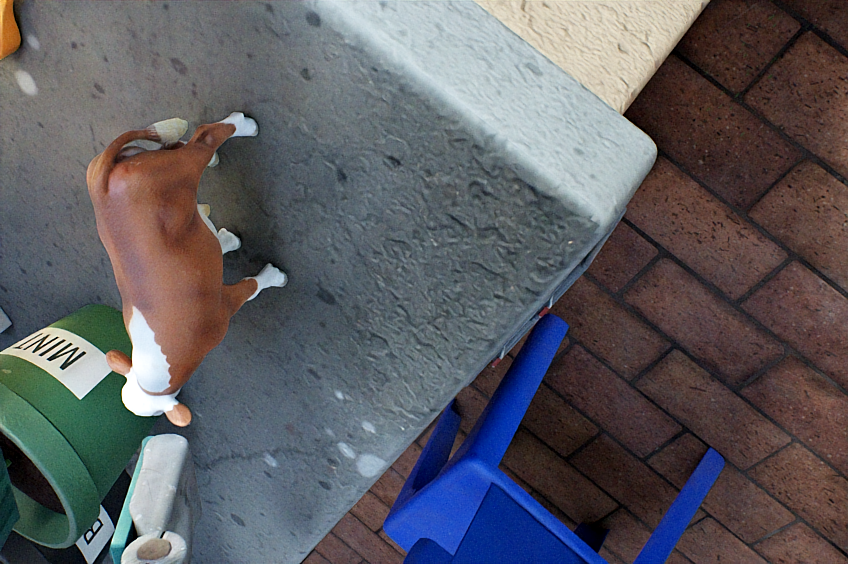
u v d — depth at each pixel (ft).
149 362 1.304
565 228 1.145
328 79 1.201
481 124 1.134
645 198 4.273
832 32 3.487
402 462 6.337
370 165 1.247
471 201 1.195
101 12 1.342
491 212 1.188
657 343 4.699
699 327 4.518
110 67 1.397
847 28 3.453
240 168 1.377
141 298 1.258
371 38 1.145
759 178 3.944
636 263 4.496
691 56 3.803
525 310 1.260
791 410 4.518
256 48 1.233
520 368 4.717
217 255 1.281
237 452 1.836
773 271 4.160
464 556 3.985
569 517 5.794
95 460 1.609
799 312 4.202
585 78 1.388
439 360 1.392
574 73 1.384
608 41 1.460
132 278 1.241
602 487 5.487
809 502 4.776
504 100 1.162
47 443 1.534
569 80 1.231
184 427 1.886
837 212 3.858
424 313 1.353
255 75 1.260
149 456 0.860
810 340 4.253
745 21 3.620
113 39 1.360
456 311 1.318
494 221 1.194
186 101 1.356
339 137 1.247
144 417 1.722
